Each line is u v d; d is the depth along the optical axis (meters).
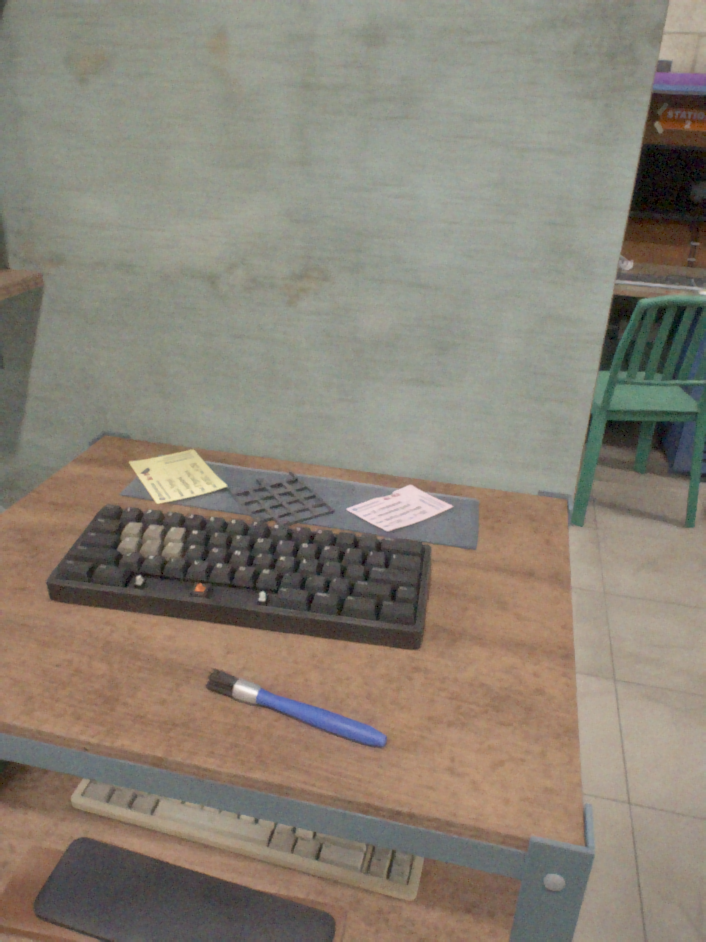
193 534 0.649
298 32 0.687
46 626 0.585
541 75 0.658
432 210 0.724
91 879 0.658
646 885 1.474
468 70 0.669
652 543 2.630
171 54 0.719
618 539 2.646
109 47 0.730
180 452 0.864
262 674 0.546
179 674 0.543
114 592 0.595
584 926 1.396
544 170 0.688
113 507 0.677
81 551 0.626
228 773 0.468
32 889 0.664
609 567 2.484
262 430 0.866
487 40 0.656
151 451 0.872
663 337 2.413
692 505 2.706
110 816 0.744
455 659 0.569
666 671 2.038
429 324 0.771
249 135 0.734
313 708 0.501
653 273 3.102
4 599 0.613
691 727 1.856
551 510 0.783
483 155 0.694
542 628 0.607
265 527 0.656
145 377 0.872
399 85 0.686
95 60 0.738
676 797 1.666
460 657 0.571
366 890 0.691
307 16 0.680
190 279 0.809
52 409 0.919
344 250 0.759
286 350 0.818
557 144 0.677
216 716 0.508
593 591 2.357
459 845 0.449
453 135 0.693
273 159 0.738
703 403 2.573
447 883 0.700
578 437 0.784
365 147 0.715
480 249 0.729
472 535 0.728
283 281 0.787
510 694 0.538
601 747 1.786
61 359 0.887
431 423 0.815
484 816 0.445
